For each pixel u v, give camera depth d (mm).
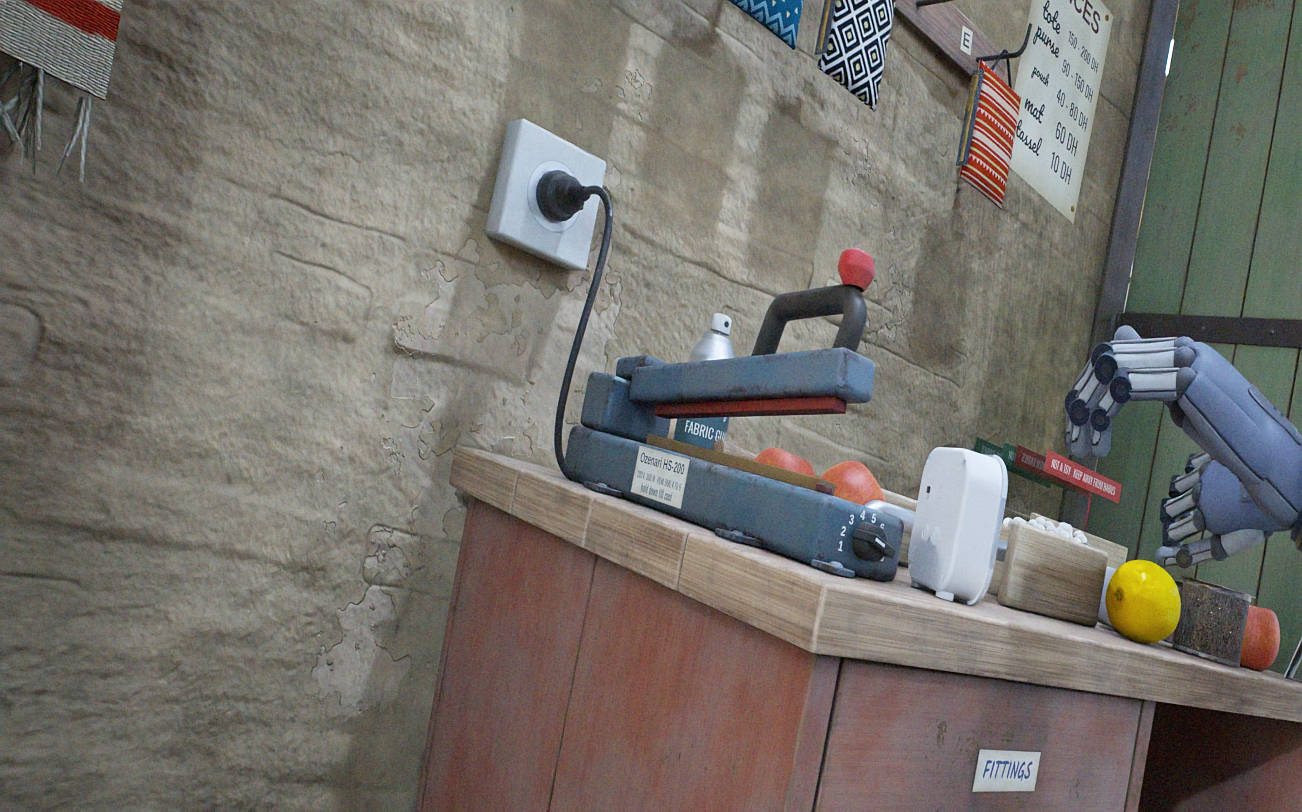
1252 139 1433
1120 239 1553
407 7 757
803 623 485
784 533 579
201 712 703
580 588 670
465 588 800
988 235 1329
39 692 640
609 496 691
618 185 916
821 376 610
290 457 733
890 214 1184
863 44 1026
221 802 720
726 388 678
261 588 728
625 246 928
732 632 548
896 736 553
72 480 635
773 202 1051
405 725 829
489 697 741
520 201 819
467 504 846
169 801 693
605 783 613
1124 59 1528
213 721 710
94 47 607
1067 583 829
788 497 581
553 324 884
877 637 511
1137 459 1487
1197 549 911
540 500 697
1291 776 1128
